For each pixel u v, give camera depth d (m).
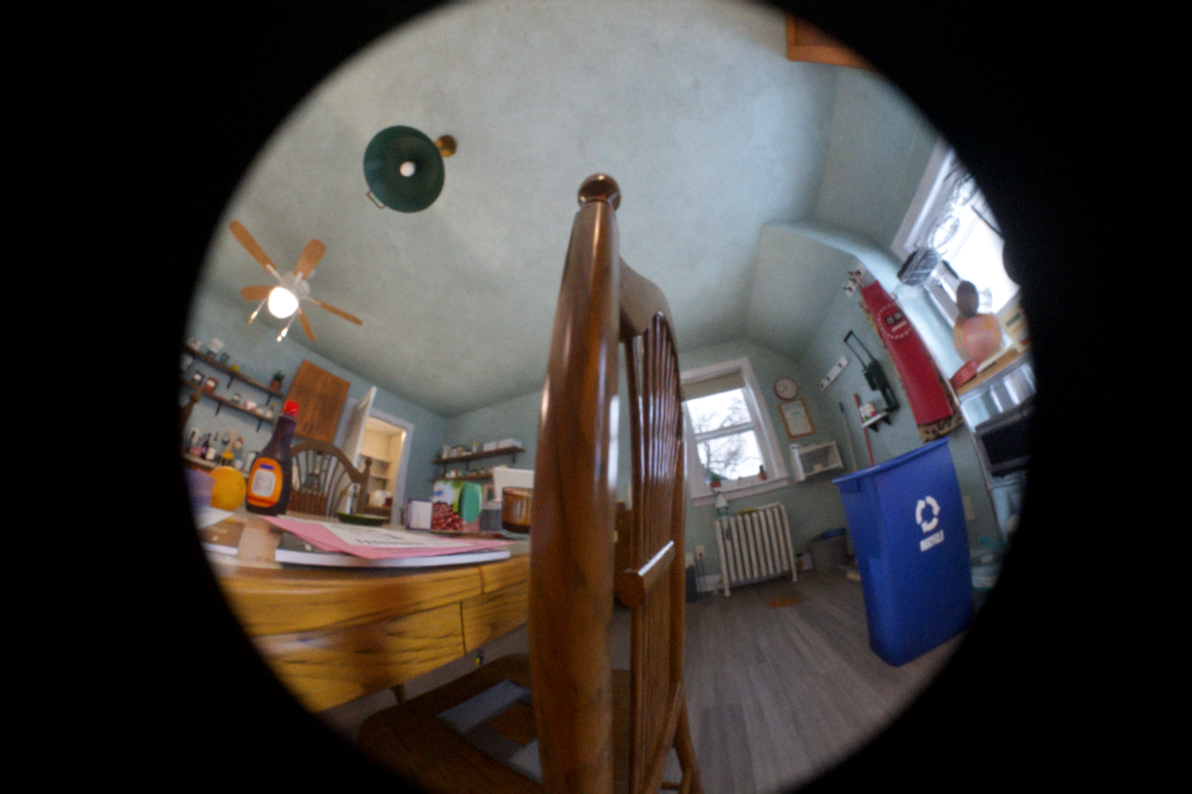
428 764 0.090
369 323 1.724
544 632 0.079
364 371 2.306
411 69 0.398
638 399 0.204
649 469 0.236
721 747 0.310
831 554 1.334
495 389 3.103
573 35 0.442
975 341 0.461
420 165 0.637
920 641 0.274
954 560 0.320
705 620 1.223
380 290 1.472
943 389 0.616
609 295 0.132
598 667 0.077
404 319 1.803
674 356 0.403
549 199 1.201
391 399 2.817
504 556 0.215
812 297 1.539
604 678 0.079
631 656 0.160
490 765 0.116
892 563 0.442
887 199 0.752
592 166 1.050
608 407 0.116
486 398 3.290
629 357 0.196
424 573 0.135
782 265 1.522
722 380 2.540
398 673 0.090
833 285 1.317
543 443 0.105
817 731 0.238
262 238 0.666
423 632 0.126
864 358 1.235
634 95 0.713
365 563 0.107
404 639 0.109
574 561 0.085
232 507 0.116
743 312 2.211
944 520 0.391
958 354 0.559
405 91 0.477
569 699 0.064
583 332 0.115
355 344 1.896
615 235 0.158
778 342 2.233
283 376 1.436
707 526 2.012
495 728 0.183
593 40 0.469
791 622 0.882
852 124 0.569
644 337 0.247
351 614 0.072
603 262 0.133
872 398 1.221
